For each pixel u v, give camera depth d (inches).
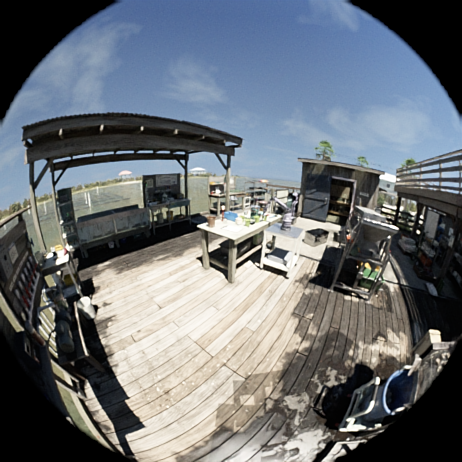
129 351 43.89
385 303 64.12
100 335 45.36
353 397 18.02
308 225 229.26
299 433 13.15
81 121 42.91
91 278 82.66
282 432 15.52
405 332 35.29
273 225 115.65
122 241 142.56
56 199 73.94
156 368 40.49
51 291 34.80
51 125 27.59
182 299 82.64
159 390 30.92
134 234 146.68
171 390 32.31
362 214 77.08
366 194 188.14
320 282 98.30
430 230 77.31
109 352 39.10
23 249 20.40
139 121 71.76
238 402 30.50
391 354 29.07
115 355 39.07
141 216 148.41
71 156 83.75
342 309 71.55
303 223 238.39
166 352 48.93
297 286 96.33
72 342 22.56
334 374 34.77
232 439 14.54
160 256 127.05
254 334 62.41
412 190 127.69
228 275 99.38
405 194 166.33
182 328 63.24
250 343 57.54
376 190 174.89
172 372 40.35
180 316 70.73
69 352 19.13
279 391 33.75
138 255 124.60
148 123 76.96
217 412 26.03
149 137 88.62
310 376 37.51
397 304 58.50
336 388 27.89
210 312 75.28
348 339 50.06
